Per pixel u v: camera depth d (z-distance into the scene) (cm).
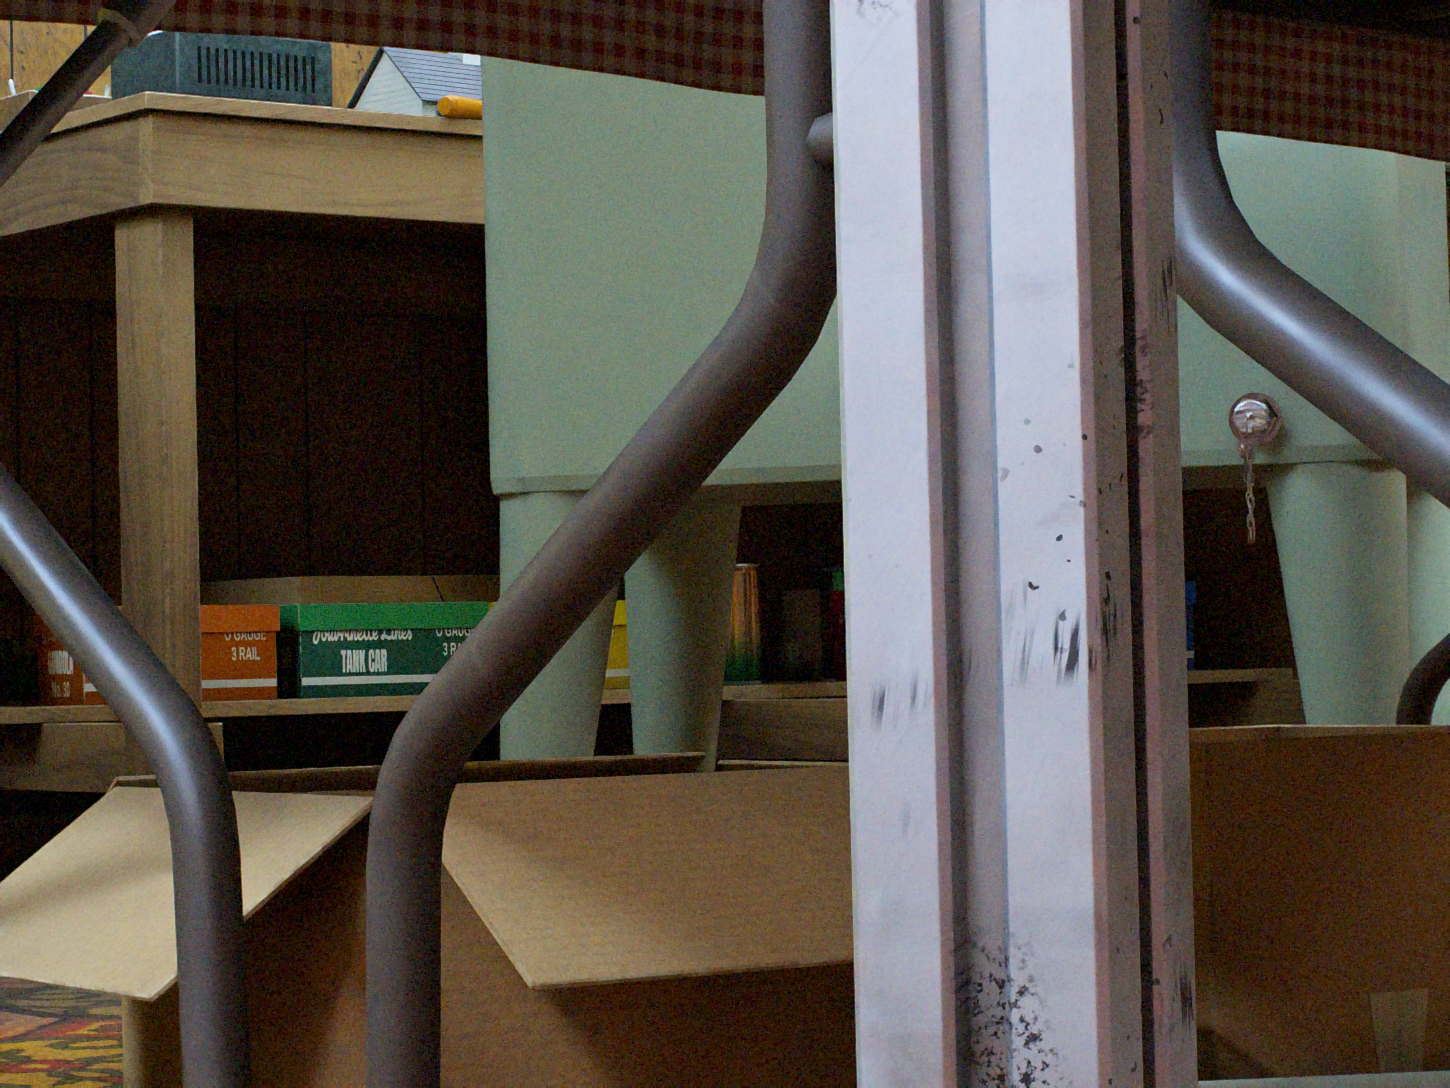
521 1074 163.2
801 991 172.1
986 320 53.8
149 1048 179.9
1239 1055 205.6
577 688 298.1
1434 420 84.8
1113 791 52.7
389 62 408.4
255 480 455.6
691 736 329.7
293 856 159.3
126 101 348.4
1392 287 279.5
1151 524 54.6
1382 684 278.0
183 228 351.1
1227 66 256.9
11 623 433.8
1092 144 52.8
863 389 53.9
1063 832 52.4
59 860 176.6
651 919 157.2
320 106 357.9
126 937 161.7
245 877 160.2
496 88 299.7
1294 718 485.6
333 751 461.3
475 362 477.1
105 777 366.1
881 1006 53.7
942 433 53.6
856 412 54.0
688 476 108.0
